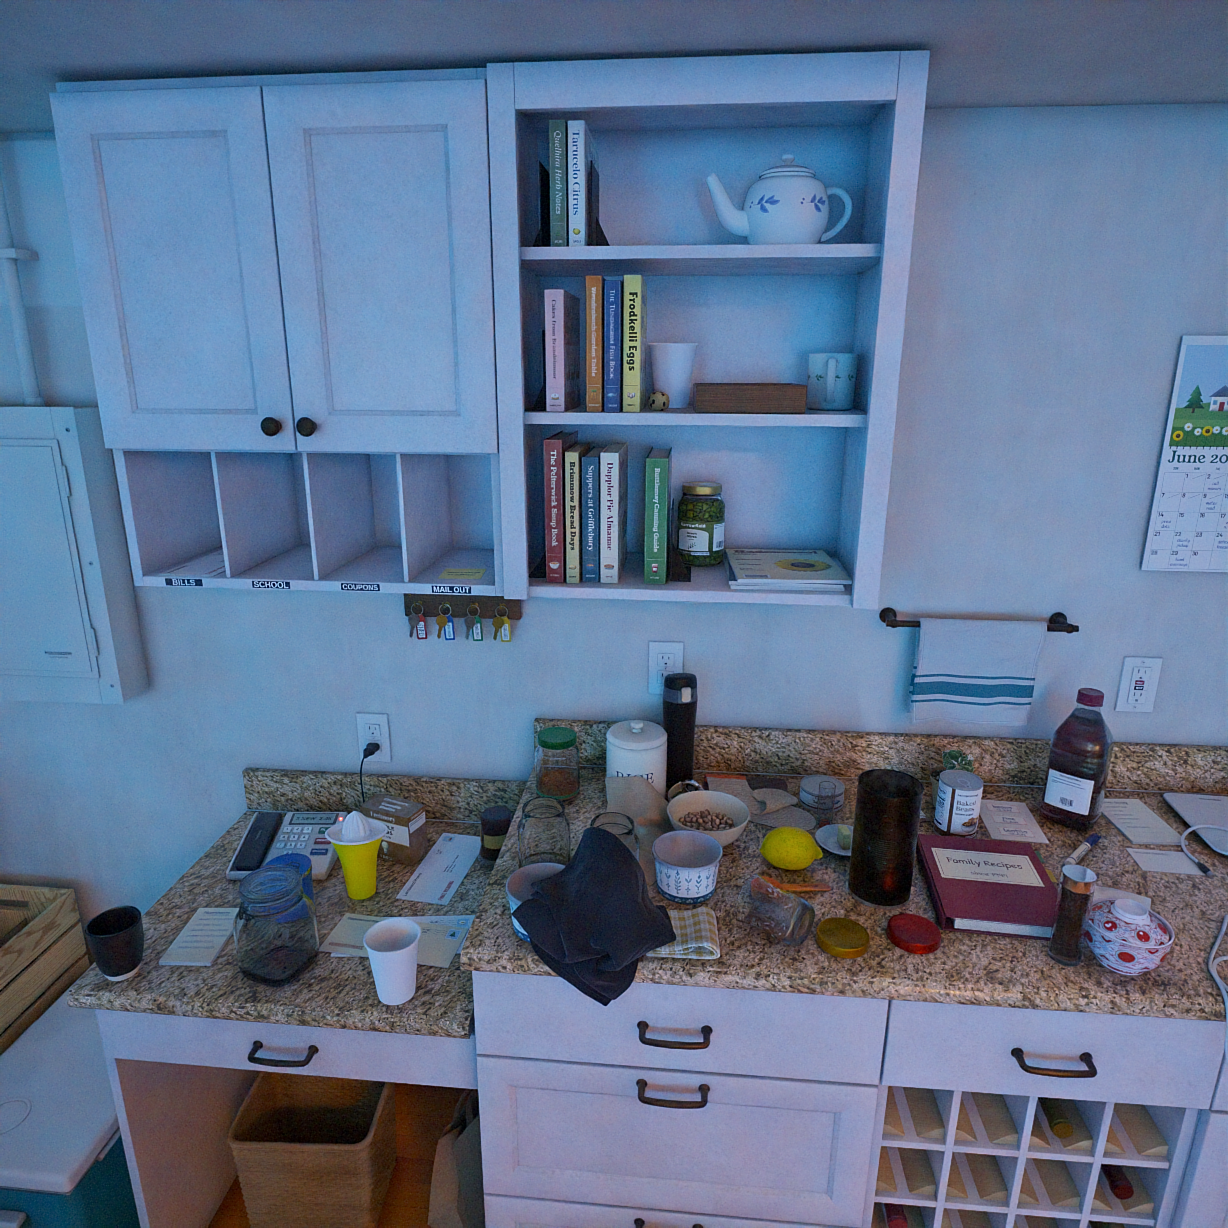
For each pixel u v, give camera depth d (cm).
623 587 143.6
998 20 106.9
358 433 137.2
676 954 124.0
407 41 114.6
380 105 123.2
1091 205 146.2
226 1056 141.0
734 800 157.2
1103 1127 127.2
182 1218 168.0
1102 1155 128.6
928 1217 138.4
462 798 188.7
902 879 134.2
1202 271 147.4
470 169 124.5
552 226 131.0
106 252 133.0
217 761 194.8
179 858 203.5
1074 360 153.4
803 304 154.3
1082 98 138.1
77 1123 160.6
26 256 163.2
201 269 132.9
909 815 130.9
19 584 175.2
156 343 136.9
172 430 140.1
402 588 146.3
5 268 161.7
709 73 118.2
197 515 166.7
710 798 159.5
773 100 118.4
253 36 112.8
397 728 187.8
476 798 188.4
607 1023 127.5
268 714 190.0
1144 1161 128.3
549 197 139.8
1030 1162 141.0
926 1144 131.3
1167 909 135.3
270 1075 187.2
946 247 150.3
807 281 153.1
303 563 160.2
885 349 126.1
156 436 140.7
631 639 176.7
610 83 119.7
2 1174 151.0
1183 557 160.1
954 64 122.8
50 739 197.5
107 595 176.1
